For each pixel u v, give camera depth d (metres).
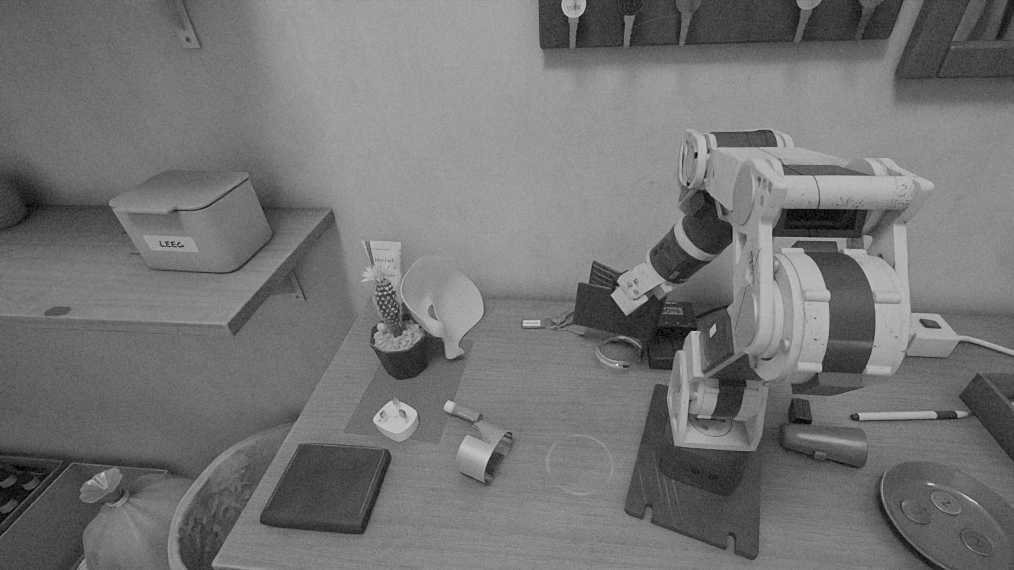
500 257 0.753
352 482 0.512
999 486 0.495
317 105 0.636
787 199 0.253
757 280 0.268
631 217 0.685
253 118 0.658
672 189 0.653
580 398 0.612
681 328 0.672
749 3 0.500
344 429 0.589
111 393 1.110
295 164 0.694
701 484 0.493
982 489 0.474
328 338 0.912
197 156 0.703
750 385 0.424
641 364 0.654
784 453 0.536
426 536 0.479
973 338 0.653
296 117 0.650
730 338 0.341
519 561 0.456
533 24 0.549
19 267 0.630
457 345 0.690
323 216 0.710
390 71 0.599
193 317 0.528
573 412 0.595
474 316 0.740
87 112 0.680
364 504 0.492
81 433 1.239
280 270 0.608
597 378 0.638
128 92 0.655
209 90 0.640
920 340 0.624
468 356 0.681
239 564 0.466
